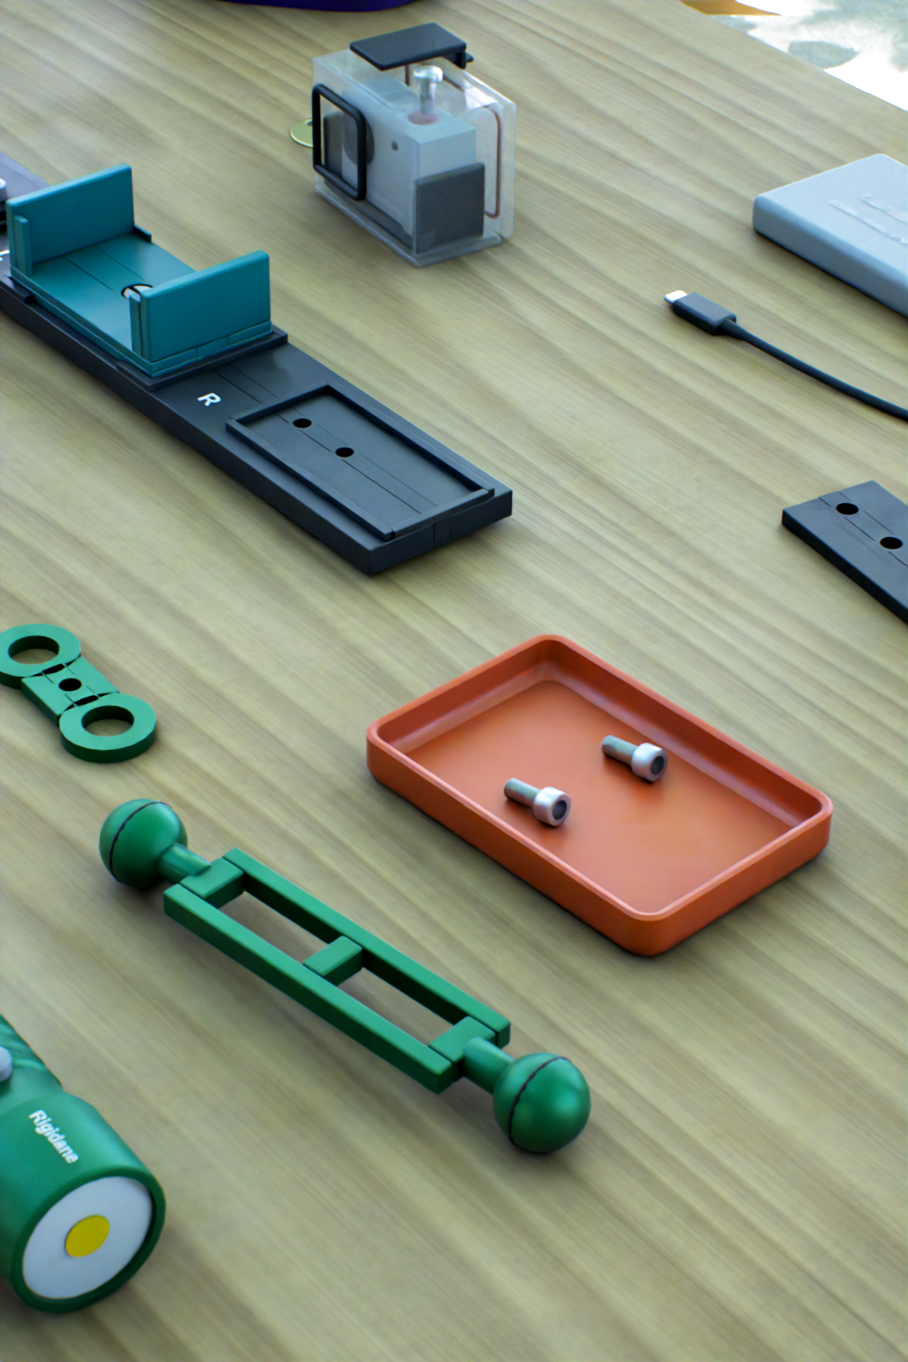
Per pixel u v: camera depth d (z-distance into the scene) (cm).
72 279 110.0
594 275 115.3
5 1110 72.0
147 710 91.2
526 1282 73.2
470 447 104.9
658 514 101.6
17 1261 70.2
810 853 86.0
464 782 88.7
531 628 96.0
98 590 97.3
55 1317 72.1
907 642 95.6
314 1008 79.5
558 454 104.6
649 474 103.6
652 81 129.8
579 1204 75.4
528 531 100.6
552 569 98.7
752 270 115.9
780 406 107.5
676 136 125.4
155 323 104.3
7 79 128.9
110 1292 72.6
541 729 90.9
